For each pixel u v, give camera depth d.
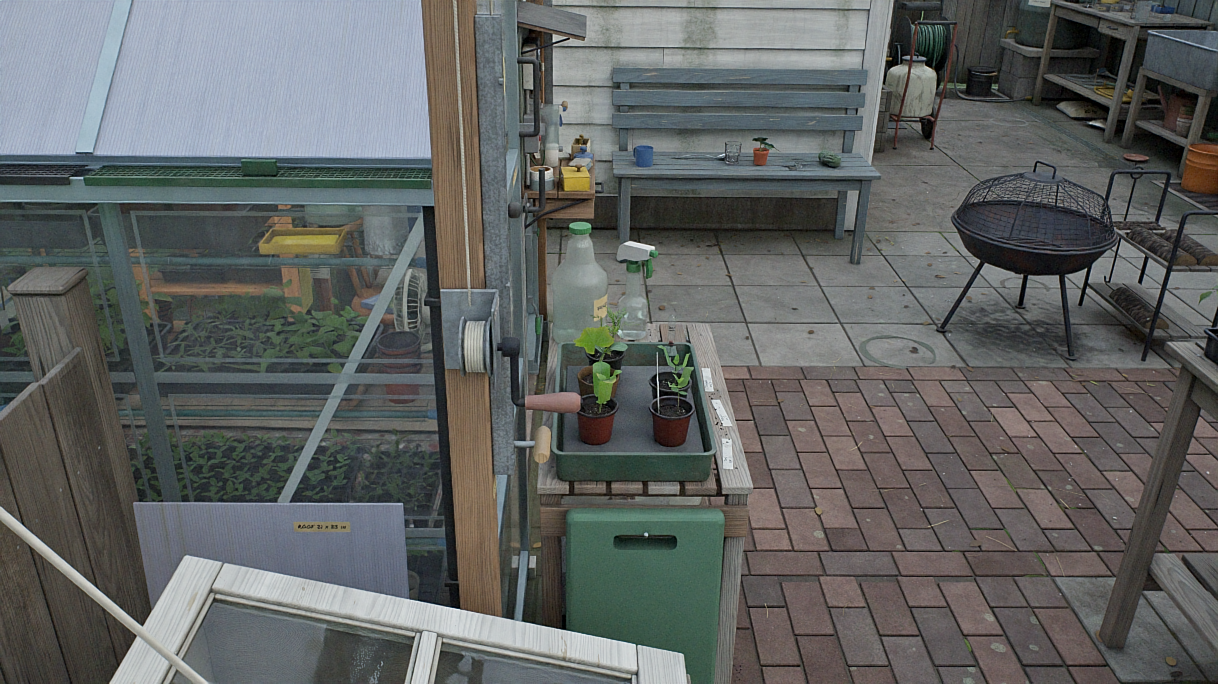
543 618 1.777
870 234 5.146
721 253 4.876
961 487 3.023
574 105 4.864
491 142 1.231
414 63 1.744
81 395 1.693
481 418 1.389
